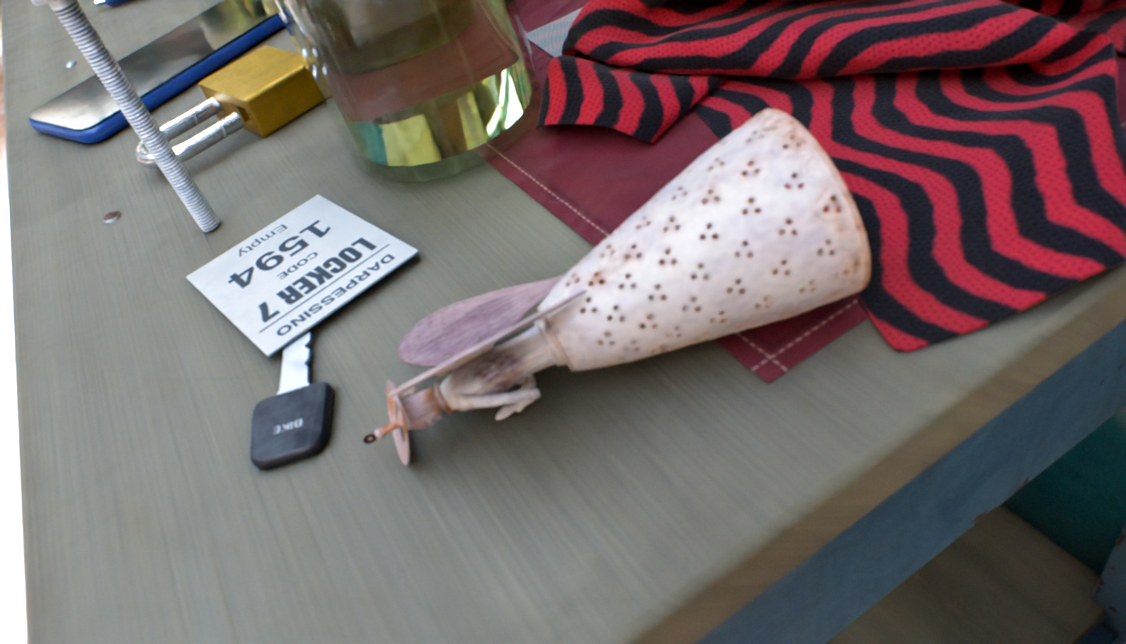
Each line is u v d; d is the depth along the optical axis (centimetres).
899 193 22.7
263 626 17.5
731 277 17.6
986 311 18.9
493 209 27.5
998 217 20.7
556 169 28.3
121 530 20.6
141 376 25.2
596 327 18.3
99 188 36.4
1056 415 28.2
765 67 27.5
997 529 72.0
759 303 18.1
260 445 21.1
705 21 29.5
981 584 68.9
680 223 17.9
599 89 28.3
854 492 17.3
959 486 26.8
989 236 20.5
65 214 35.2
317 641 16.9
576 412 19.9
